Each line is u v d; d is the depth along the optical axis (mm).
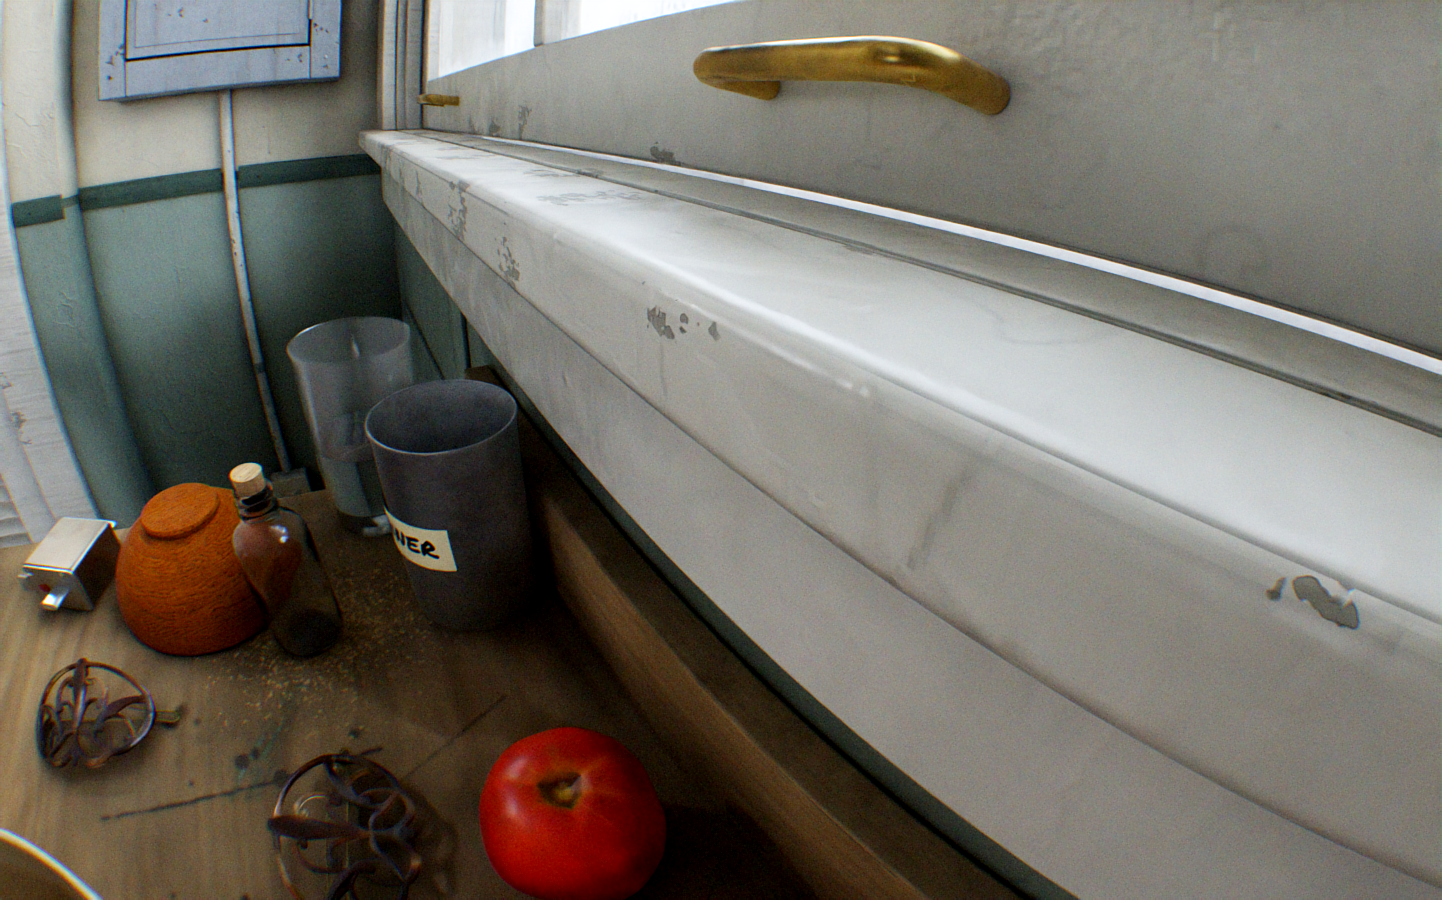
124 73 492
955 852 109
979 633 50
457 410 287
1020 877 97
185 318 684
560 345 223
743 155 204
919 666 99
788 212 151
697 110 222
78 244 528
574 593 261
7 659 119
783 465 71
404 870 128
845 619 115
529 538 274
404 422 268
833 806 127
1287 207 82
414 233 536
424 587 243
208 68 569
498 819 125
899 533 57
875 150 159
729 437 79
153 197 612
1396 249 65
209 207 679
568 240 118
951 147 140
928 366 61
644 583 215
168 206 635
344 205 818
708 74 158
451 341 526
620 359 103
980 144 134
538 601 278
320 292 824
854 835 118
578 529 242
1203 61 90
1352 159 70
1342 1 65
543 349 241
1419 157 60
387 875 123
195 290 688
